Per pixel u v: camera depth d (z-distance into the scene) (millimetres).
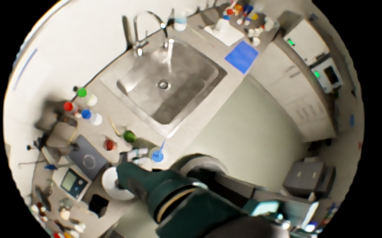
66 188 442
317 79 1036
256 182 1604
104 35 500
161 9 630
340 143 1188
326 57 704
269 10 1064
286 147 1800
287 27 1104
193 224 83
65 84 506
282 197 446
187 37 789
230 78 770
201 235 76
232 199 807
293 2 571
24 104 261
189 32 803
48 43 229
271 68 1394
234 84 765
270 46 1153
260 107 1840
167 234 81
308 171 1311
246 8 966
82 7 234
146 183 138
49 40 222
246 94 1839
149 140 628
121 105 637
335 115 1028
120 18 479
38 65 250
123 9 434
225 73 767
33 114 361
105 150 582
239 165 1614
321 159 1603
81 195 479
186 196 107
